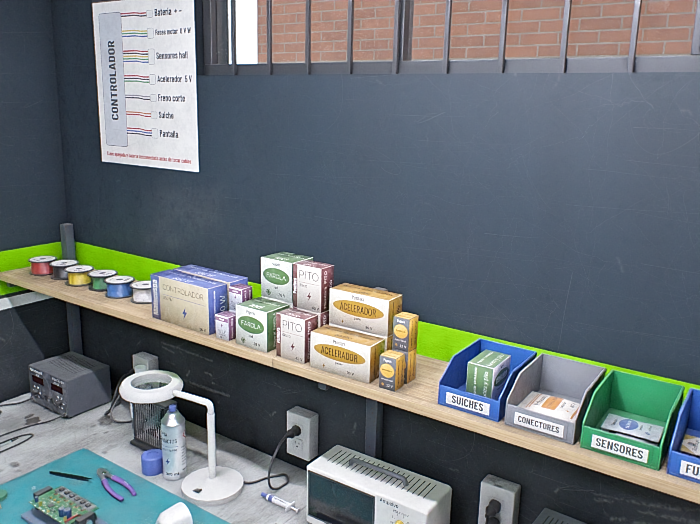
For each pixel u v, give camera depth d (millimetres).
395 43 1400
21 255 2040
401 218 1420
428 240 1392
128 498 1561
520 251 1279
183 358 1932
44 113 2033
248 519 1497
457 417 1129
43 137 2042
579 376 1185
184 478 1652
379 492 1352
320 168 1522
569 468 1299
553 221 1231
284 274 1432
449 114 1313
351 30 1458
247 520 1493
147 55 1789
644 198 1133
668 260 1129
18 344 2076
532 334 1295
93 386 1986
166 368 1987
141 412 1807
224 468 1673
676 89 1076
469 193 1319
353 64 1485
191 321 1511
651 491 1214
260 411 1782
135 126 1870
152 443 1765
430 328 1426
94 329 2173
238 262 1731
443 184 1348
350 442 1616
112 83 1894
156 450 1694
